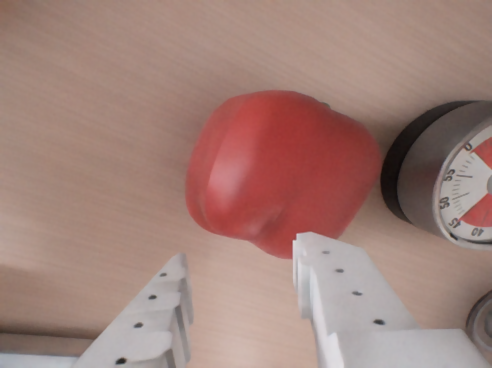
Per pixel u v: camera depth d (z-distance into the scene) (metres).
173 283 0.094
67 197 0.210
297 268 0.109
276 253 0.171
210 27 0.196
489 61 0.234
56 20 0.182
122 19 0.187
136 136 0.206
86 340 0.240
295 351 0.285
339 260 0.097
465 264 0.288
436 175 0.203
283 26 0.203
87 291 0.232
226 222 0.159
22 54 0.184
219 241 0.239
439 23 0.220
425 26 0.219
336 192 0.155
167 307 0.085
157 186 0.218
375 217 0.257
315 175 0.152
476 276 0.295
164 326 0.079
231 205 0.154
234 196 0.152
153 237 0.229
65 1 0.181
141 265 0.233
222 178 0.154
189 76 0.201
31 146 0.198
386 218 0.259
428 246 0.275
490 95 0.242
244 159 0.150
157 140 0.209
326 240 0.108
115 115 0.200
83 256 0.224
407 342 0.057
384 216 0.259
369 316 0.076
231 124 0.157
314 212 0.156
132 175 0.213
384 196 0.249
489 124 0.196
